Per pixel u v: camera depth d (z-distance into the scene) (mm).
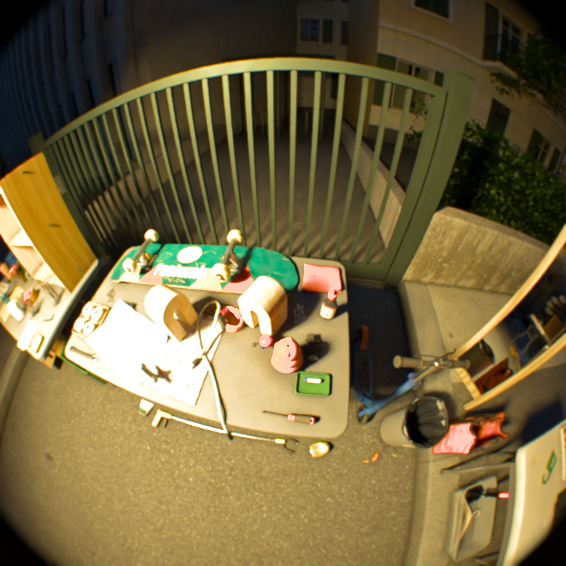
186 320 593
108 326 600
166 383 495
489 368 762
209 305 654
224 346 582
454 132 709
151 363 528
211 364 545
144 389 478
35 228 467
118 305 643
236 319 641
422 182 1005
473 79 447
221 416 443
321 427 438
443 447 684
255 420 451
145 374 504
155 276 686
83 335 564
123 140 992
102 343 556
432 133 779
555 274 422
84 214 1498
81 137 911
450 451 624
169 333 555
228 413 459
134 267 636
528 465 203
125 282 738
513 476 238
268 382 517
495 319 739
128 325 608
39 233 492
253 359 559
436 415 765
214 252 760
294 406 475
